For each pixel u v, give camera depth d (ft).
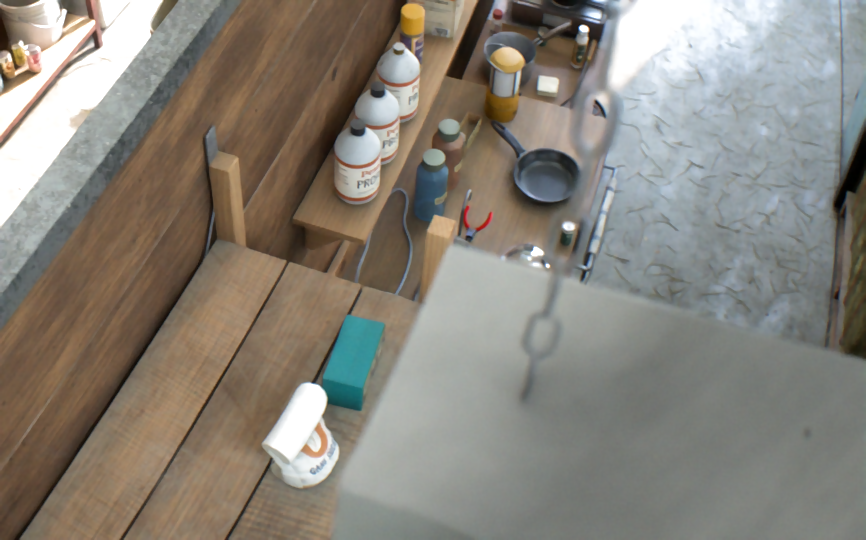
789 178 12.034
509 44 10.758
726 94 13.375
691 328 1.039
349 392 5.065
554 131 9.691
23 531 4.982
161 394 5.424
